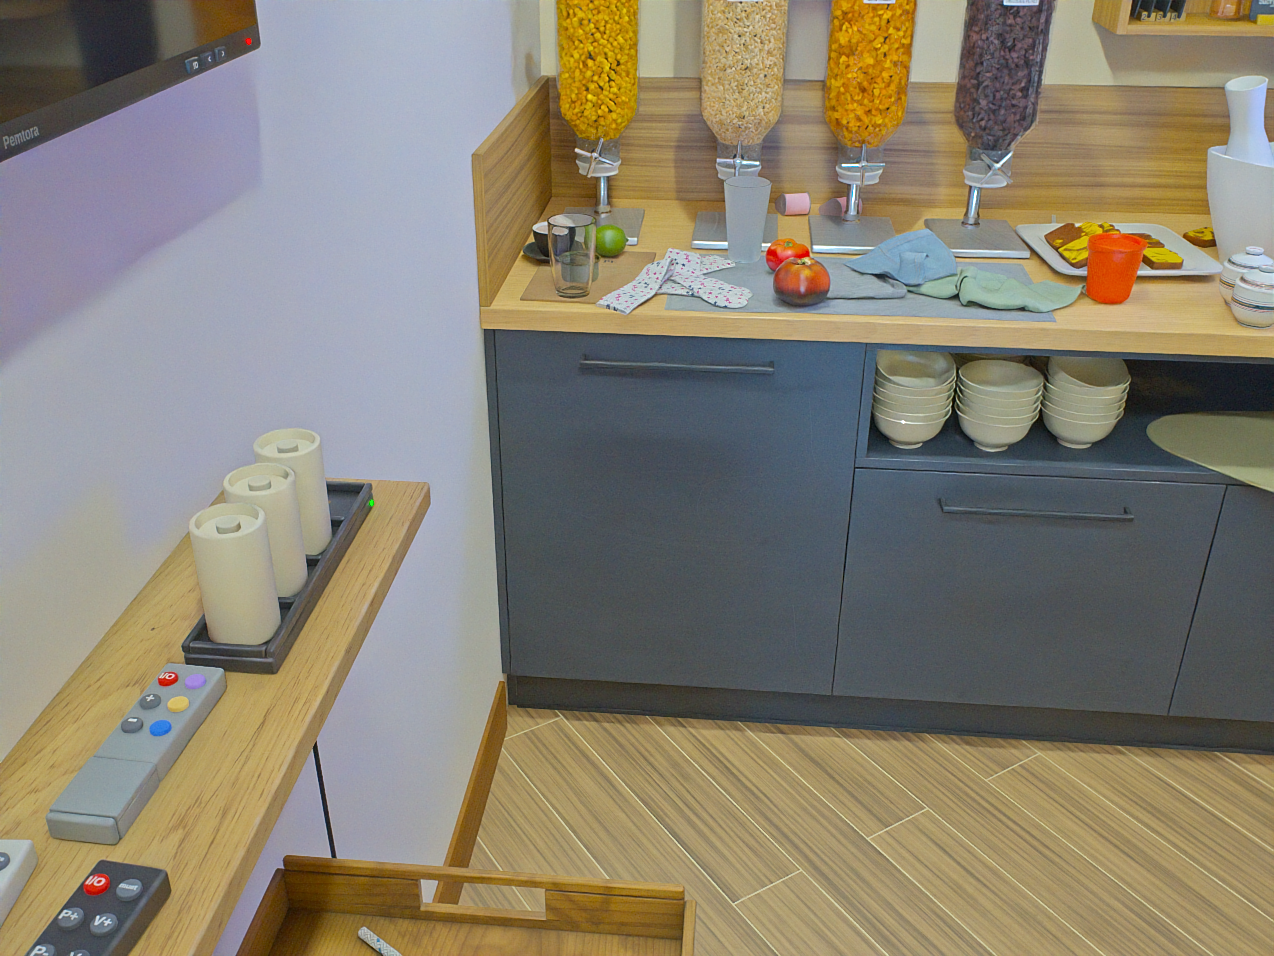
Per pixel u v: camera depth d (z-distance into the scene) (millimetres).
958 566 2316
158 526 976
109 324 885
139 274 926
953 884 2195
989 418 2189
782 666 2461
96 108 738
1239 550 2243
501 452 2300
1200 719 2481
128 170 902
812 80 2625
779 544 2332
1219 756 2498
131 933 639
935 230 2499
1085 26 2536
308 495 941
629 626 2452
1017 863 2240
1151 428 2333
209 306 1051
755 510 2304
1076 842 2286
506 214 2257
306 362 1296
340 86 1363
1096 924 2115
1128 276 2130
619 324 2138
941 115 2625
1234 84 2204
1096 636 2357
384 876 1068
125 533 923
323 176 1322
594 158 2388
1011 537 2277
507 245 2281
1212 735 2496
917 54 2593
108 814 707
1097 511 2235
